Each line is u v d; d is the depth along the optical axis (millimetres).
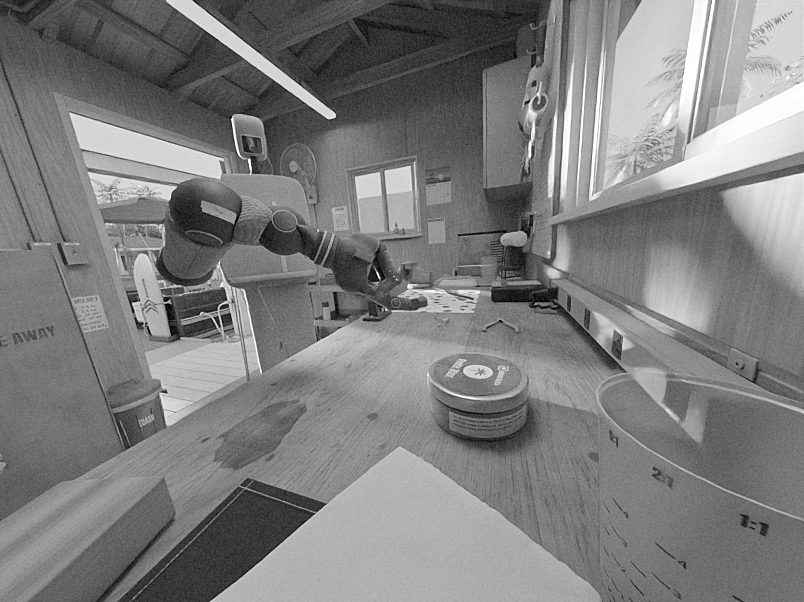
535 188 1285
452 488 179
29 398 1022
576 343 480
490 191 1575
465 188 2060
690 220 290
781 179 198
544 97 839
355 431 290
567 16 785
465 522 156
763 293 211
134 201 3551
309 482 230
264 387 403
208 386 2304
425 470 196
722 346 236
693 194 286
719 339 252
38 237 1285
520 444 254
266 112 2207
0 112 1202
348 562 144
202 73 1690
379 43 2034
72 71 1403
